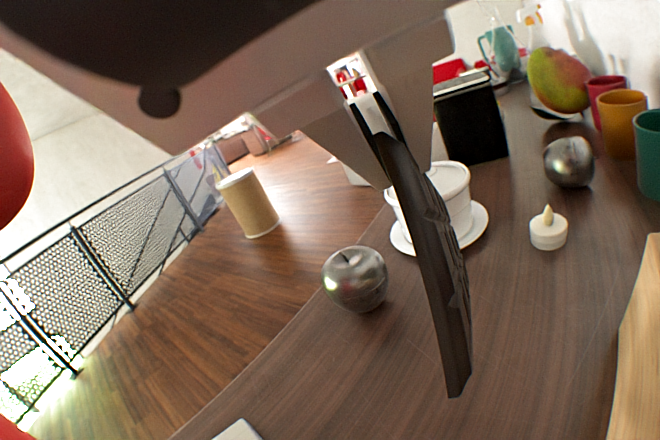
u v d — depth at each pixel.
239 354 1.407
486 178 0.335
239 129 10.920
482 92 0.325
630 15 0.167
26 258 3.700
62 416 1.240
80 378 1.635
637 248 0.111
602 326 0.096
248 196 2.776
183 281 2.640
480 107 0.336
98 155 4.718
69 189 4.330
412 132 0.069
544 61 0.299
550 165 0.220
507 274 0.190
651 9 0.110
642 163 0.158
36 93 2.490
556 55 0.285
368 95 2.418
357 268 0.223
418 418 0.127
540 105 0.437
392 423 0.133
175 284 2.651
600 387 0.068
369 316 0.236
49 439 1.032
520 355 0.125
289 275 1.967
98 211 4.627
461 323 0.054
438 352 0.166
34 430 1.119
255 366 0.237
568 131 0.304
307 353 0.228
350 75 15.679
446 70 1.705
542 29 0.924
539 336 0.126
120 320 2.364
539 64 0.308
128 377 1.510
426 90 0.056
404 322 0.210
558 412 0.076
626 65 0.243
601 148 0.226
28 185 0.103
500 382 0.118
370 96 2.411
